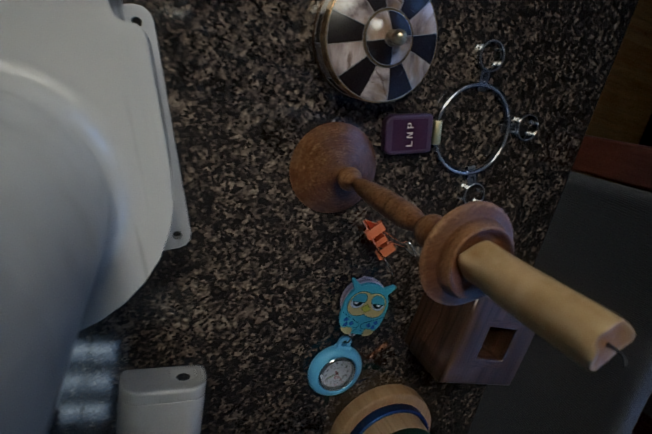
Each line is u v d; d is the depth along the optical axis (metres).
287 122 0.252
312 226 0.280
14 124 0.108
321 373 0.307
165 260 0.253
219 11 0.221
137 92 0.152
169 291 0.260
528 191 0.337
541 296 0.116
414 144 0.278
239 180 0.253
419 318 0.328
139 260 0.172
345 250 0.294
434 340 0.308
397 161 0.286
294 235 0.277
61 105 0.143
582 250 0.367
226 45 0.227
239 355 0.292
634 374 0.327
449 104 0.286
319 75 0.250
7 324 0.059
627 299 0.333
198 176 0.244
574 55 0.310
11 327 0.060
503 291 0.126
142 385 0.221
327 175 0.256
